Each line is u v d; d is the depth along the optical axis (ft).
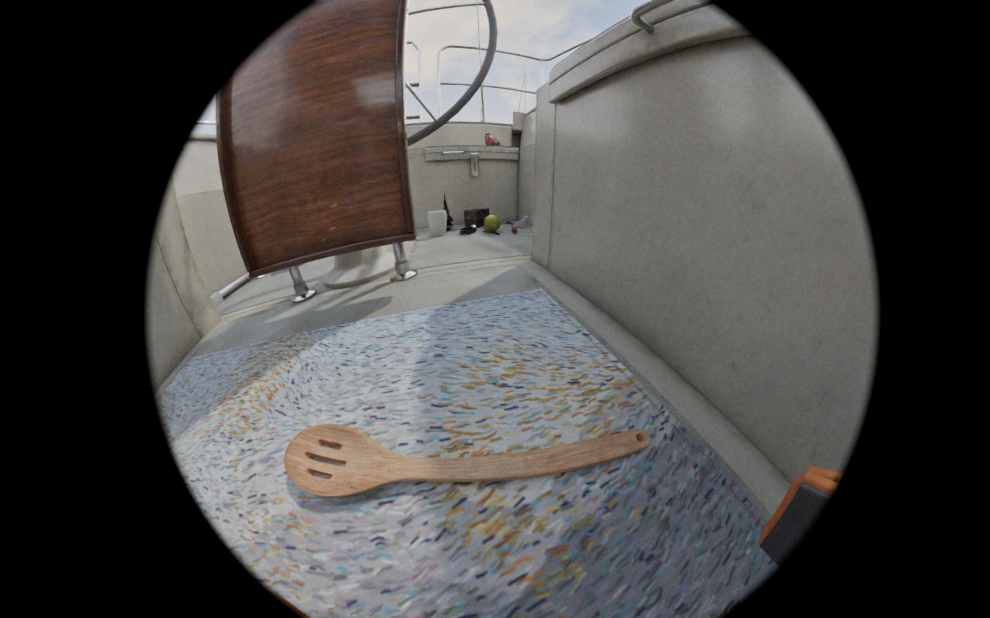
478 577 0.231
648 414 0.541
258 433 0.378
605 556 0.250
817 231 0.197
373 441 0.423
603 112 0.708
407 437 0.491
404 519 0.316
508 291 1.245
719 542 0.205
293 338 0.810
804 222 0.223
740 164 0.332
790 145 0.186
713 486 0.319
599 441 0.456
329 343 0.800
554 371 0.714
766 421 0.352
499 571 0.244
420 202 3.194
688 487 0.330
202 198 0.839
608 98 0.650
